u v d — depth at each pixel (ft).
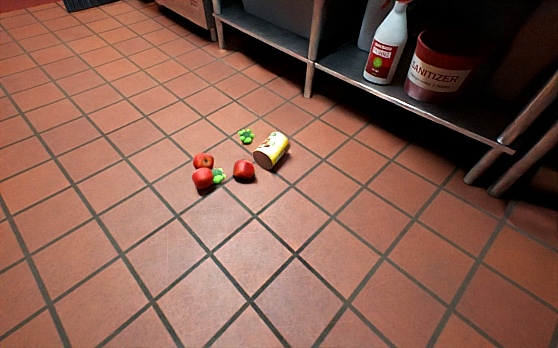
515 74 2.616
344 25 3.832
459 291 2.158
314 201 2.676
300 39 3.733
